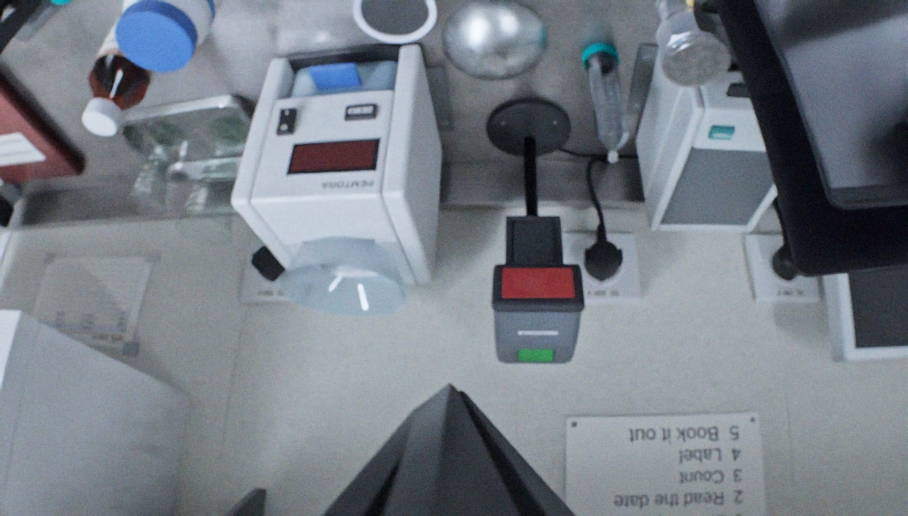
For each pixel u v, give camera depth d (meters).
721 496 0.495
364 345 0.615
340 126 0.461
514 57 0.472
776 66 0.287
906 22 0.197
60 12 0.442
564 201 0.630
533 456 0.543
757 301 0.567
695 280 0.593
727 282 0.587
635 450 0.527
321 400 0.596
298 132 0.465
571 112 0.573
